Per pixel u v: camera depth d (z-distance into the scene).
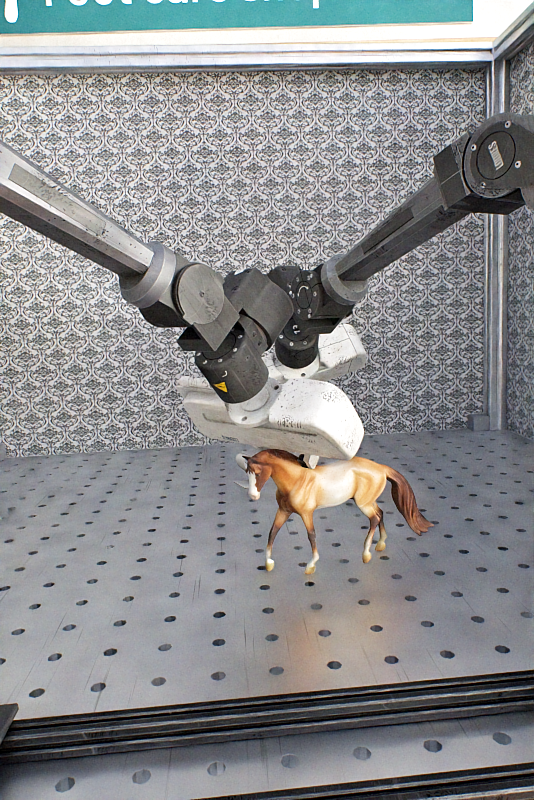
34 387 1.318
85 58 1.205
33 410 1.325
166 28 1.760
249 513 0.889
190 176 1.283
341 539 0.773
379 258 0.575
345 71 1.280
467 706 0.430
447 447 1.241
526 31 1.134
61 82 1.235
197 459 1.237
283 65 1.239
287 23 1.774
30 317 1.296
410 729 0.421
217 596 0.632
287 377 0.775
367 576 0.663
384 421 1.398
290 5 1.767
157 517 0.894
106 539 0.811
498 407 1.385
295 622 0.572
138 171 1.273
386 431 1.402
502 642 0.523
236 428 0.628
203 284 0.493
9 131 1.240
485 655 0.504
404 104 1.301
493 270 1.329
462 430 1.400
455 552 0.716
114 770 0.395
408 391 1.393
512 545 0.729
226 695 0.467
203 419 0.646
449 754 0.396
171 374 1.340
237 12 1.763
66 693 0.479
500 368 1.365
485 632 0.540
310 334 0.692
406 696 0.426
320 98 1.284
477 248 1.359
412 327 1.372
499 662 0.494
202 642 0.545
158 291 0.465
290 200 1.308
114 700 0.468
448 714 0.428
